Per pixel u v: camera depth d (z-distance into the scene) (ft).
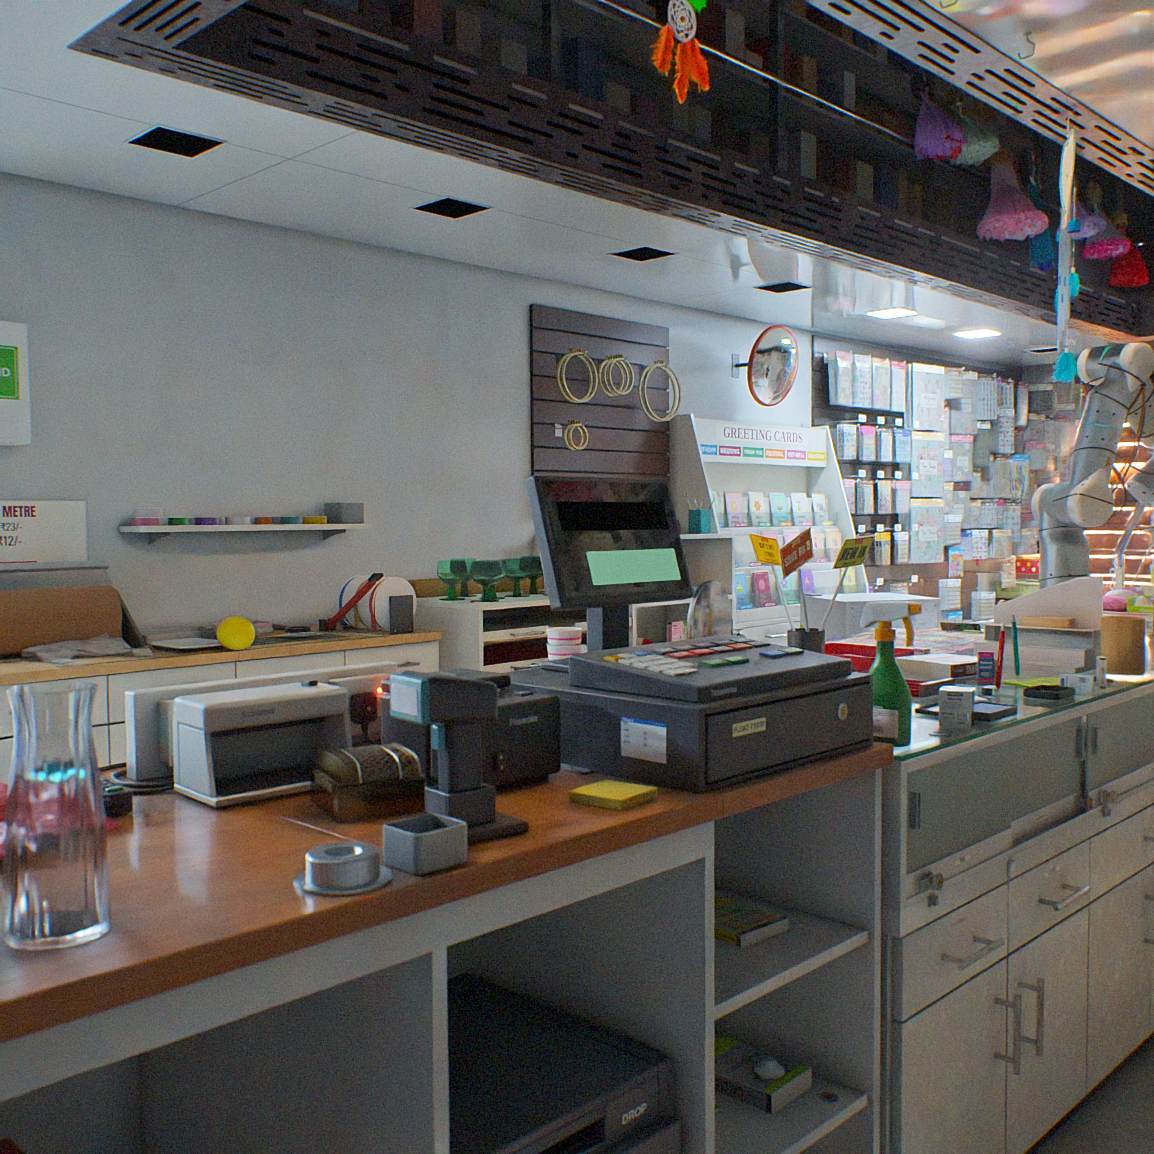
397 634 12.343
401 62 9.519
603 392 16.904
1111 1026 7.801
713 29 17.285
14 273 11.067
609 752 4.939
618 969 5.005
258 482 12.995
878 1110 5.702
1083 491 9.779
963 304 18.289
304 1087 4.216
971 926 6.237
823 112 19.241
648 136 11.711
